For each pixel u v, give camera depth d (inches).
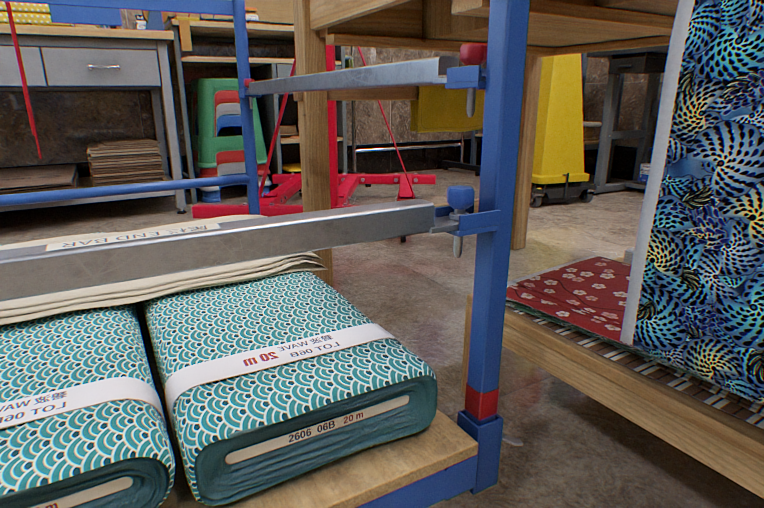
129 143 86.72
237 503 15.95
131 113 102.59
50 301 23.18
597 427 30.60
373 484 16.73
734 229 13.40
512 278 56.35
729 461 19.36
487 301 17.93
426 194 106.54
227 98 97.73
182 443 15.21
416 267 60.34
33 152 96.07
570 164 93.66
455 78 17.08
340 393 16.87
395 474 17.18
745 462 18.83
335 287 54.13
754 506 24.46
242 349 19.91
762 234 12.81
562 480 26.35
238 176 44.56
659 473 26.73
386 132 133.49
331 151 67.95
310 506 15.83
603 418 31.46
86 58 76.40
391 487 17.05
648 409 22.18
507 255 17.66
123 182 84.84
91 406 16.05
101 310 23.40
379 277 57.06
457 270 59.15
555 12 29.70
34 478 13.16
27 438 14.60
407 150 138.07
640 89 117.28
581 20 31.71
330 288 26.11
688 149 14.05
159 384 22.77
